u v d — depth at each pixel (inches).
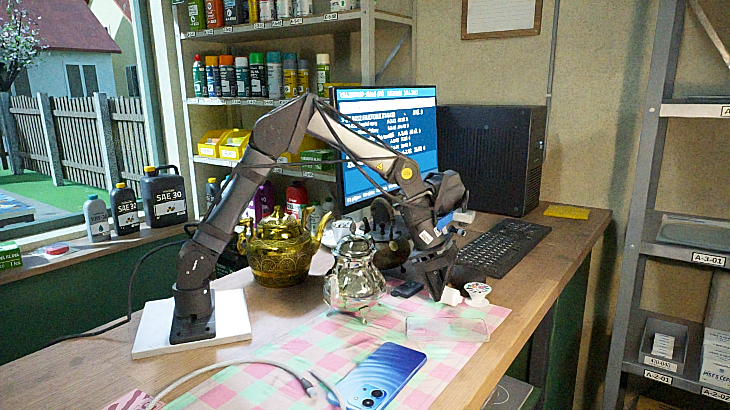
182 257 30.96
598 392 69.81
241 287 39.75
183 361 29.08
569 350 62.17
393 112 52.15
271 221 38.92
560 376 59.28
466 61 71.05
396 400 25.21
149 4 93.60
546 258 45.62
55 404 25.24
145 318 33.38
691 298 59.96
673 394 63.68
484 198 60.96
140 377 27.52
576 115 63.46
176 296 32.15
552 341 52.09
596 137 62.56
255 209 89.21
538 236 50.71
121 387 26.61
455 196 34.81
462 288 39.09
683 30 54.61
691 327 58.22
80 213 90.14
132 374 27.81
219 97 89.73
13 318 70.19
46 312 73.80
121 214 84.62
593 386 70.07
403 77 78.13
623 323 50.29
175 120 97.34
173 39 94.44
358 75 83.50
